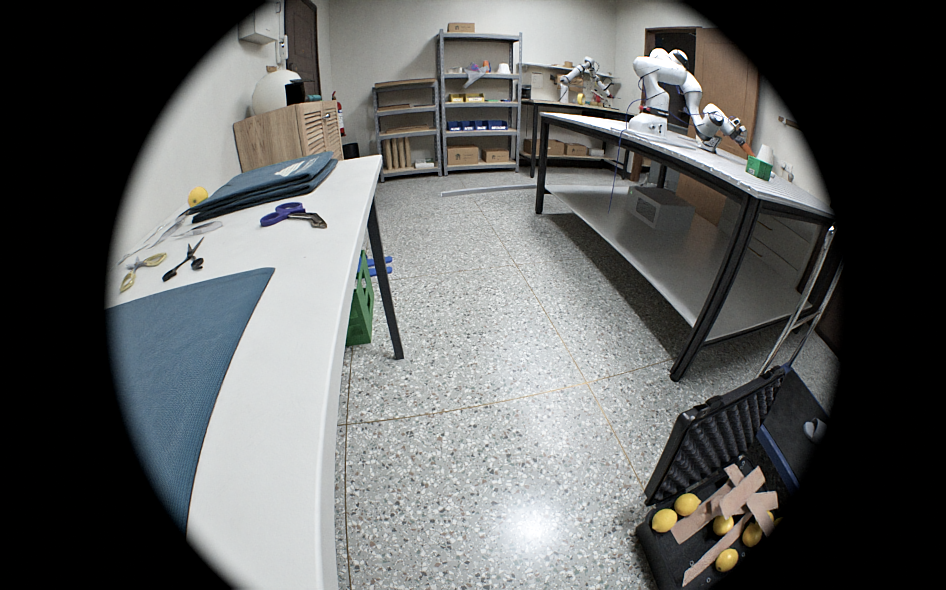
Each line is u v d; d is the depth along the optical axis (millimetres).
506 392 1134
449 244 2065
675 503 622
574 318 1462
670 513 578
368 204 504
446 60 2917
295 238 387
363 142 3321
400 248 2034
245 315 250
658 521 577
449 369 1224
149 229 556
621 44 2879
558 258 1917
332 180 630
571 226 2320
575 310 1509
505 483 859
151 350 203
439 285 1684
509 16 2657
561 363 1241
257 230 426
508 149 3743
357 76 2811
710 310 904
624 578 584
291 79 1021
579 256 1942
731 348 1256
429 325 1430
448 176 3471
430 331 1398
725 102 1769
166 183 613
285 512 125
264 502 127
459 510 791
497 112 3429
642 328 1396
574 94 3408
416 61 2858
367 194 521
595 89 3278
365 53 2659
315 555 110
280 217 444
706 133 1141
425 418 1046
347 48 2563
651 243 1601
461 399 1111
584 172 3791
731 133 1079
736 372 1134
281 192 541
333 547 129
